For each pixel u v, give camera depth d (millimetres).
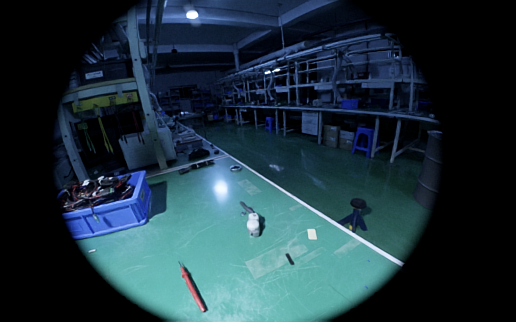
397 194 1642
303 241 393
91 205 414
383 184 1858
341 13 4034
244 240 415
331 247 365
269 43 7092
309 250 366
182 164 959
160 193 669
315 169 2421
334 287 276
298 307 252
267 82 9831
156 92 10281
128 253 386
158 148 873
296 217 476
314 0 3272
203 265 353
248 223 429
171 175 828
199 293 291
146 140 916
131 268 343
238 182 702
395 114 2021
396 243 1088
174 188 700
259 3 3550
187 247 404
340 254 344
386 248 1072
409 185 1753
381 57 4551
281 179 2236
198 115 3809
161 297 280
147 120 810
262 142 4006
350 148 2956
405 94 4310
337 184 1987
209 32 5169
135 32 668
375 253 328
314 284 289
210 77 11610
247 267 342
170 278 323
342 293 261
